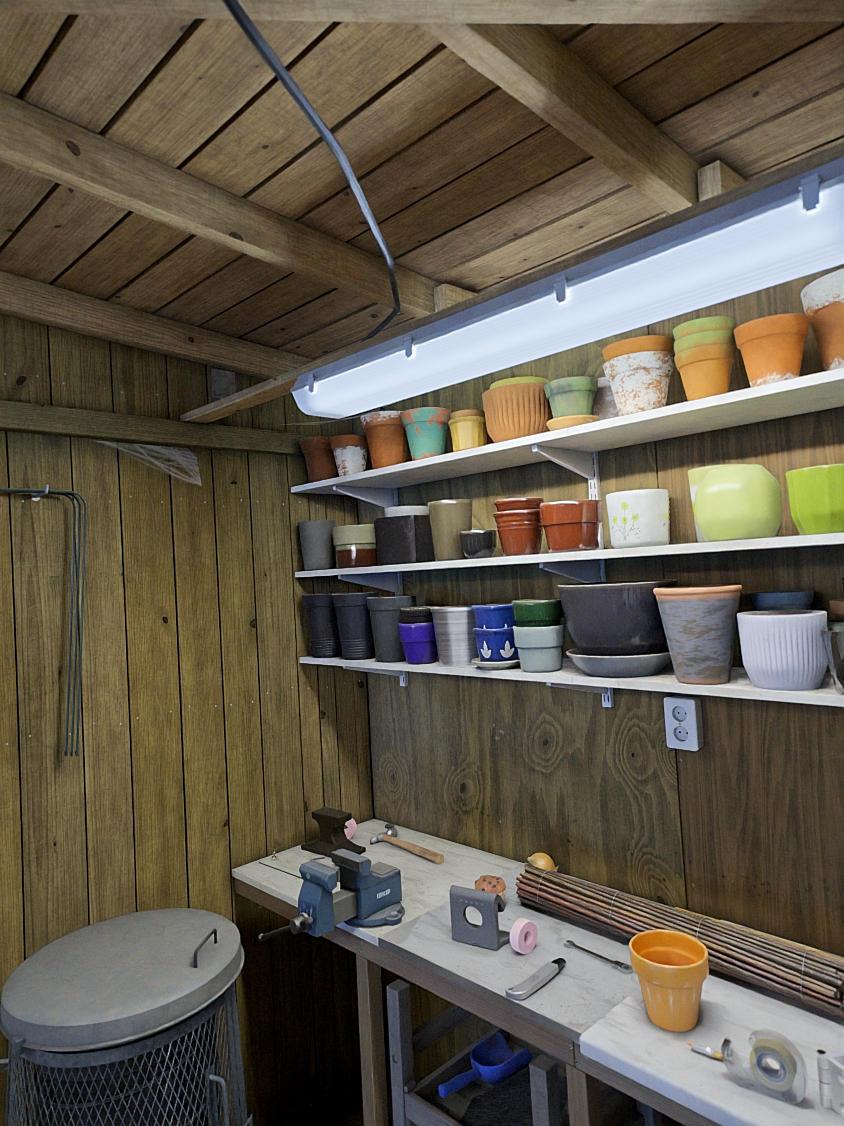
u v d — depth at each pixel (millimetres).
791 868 1708
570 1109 1455
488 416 1915
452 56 1199
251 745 2410
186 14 962
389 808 2684
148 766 2175
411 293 1929
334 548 2546
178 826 2228
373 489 2547
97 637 2095
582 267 1239
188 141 1408
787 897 1716
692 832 1872
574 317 1244
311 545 2487
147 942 1854
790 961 1471
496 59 1073
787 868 1714
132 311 2167
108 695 2107
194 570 2307
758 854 1759
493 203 1627
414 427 2104
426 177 1524
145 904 2149
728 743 1802
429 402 2496
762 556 1735
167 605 2242
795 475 1395
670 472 1890
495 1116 1790
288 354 2536
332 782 2625
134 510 2189
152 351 2256
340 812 2438
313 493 2639
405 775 2620
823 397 1492
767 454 1722
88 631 2080
